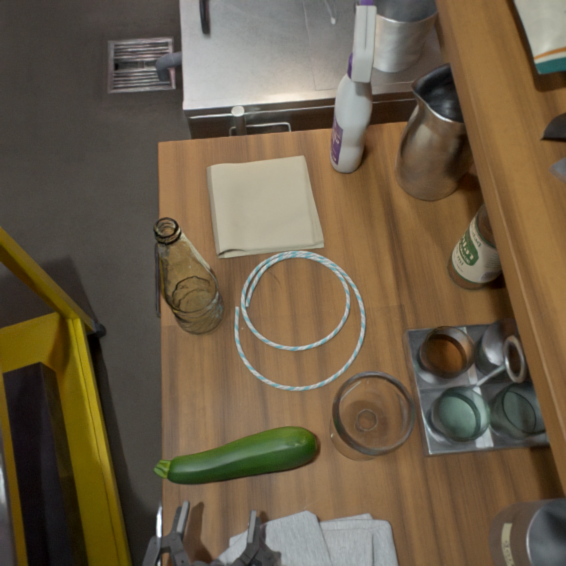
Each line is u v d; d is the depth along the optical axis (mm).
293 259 864
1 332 1537
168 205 900
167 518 732
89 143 2022
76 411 1457
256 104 1097
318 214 892
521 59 493
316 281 850
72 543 1266
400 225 884
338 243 873
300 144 941
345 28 1162
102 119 2060
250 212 890
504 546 666
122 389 1698
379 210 894
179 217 892
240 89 1120
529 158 456
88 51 2174
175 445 764
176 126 2047
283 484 745
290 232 875
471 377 783
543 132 459
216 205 886
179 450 762
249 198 897
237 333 815
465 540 721
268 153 935
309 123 1164
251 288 841
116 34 2204
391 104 1134
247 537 649
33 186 1958
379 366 802
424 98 811
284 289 846
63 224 1904
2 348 1520
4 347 1521
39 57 2163
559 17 453
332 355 808
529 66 490
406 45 1047
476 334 815
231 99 1099
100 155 2003
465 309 832
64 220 1909
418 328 822
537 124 468
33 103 2086
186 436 768
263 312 833
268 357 808
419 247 870
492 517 730
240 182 900
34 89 2109
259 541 690
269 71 1136
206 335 820
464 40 501
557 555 712
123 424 1660
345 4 1186
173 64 2016
